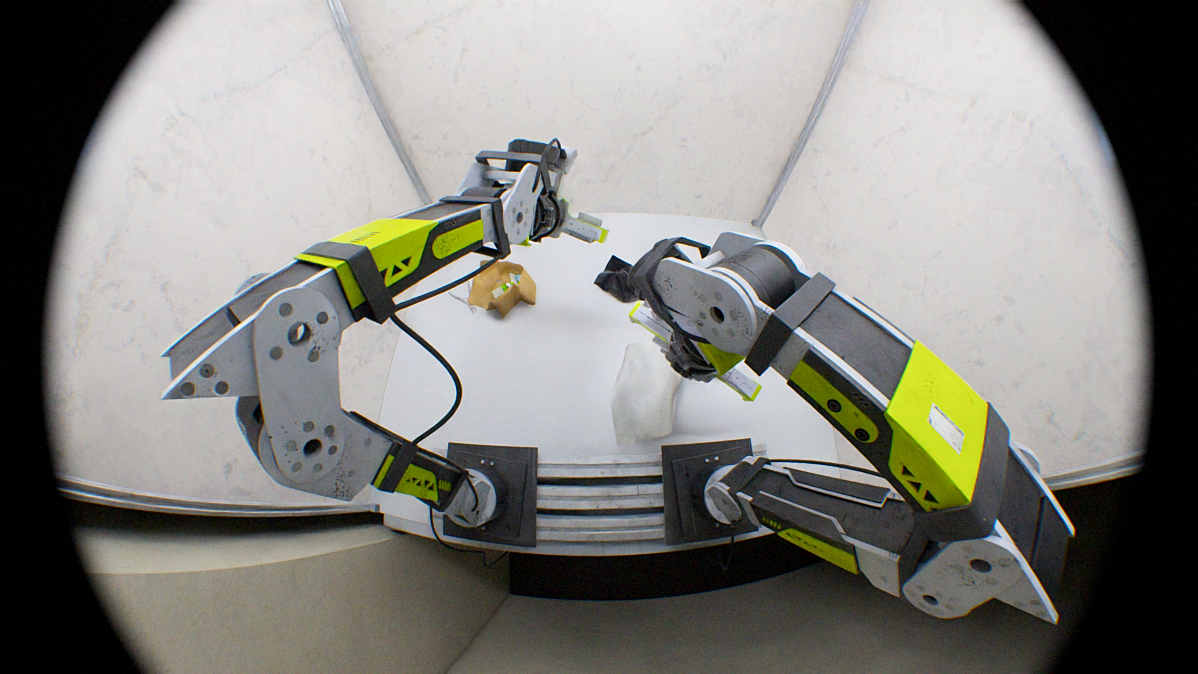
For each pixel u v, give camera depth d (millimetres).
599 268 690
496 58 343
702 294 156
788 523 186
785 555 1061
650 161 615
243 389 56
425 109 417
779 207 660
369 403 500
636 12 267
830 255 494
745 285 129
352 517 465
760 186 647
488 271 678
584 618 852
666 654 580
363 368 486
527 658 557
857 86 248
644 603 975
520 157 222
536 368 578
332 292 93
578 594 1040
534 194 240
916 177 219
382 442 150
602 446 512
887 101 204
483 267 202
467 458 443
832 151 396
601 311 635
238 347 52
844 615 500
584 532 413
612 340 604
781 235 678
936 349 247
